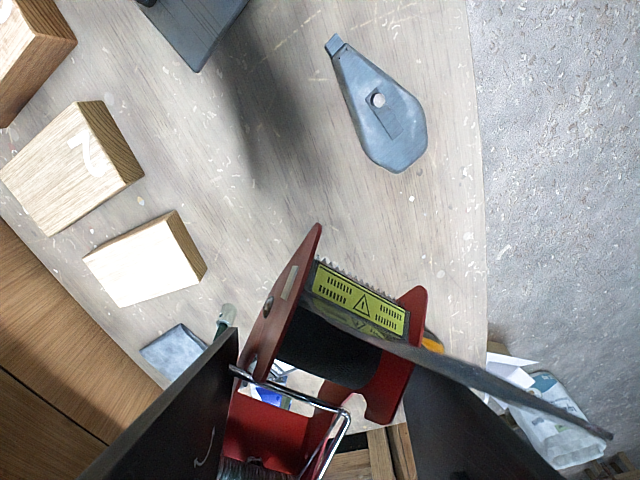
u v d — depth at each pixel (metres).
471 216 0.278
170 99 0.234
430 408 0.064
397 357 0.082
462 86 0.218
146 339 0.405
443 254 0.303
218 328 0.323
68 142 0.218
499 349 1.576
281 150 0.255
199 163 0.264
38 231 0.313
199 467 0.062
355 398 0.455
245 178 0.270
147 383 0.456
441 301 0.338
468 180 0.259
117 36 0.208
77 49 0.213
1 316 0.282
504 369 1.581
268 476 0.093
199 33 0.200
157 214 0.294
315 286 0.072
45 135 0.215
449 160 0.251
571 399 1.564
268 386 0.089
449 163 0.252
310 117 0.239
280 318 0.070
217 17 0.194
